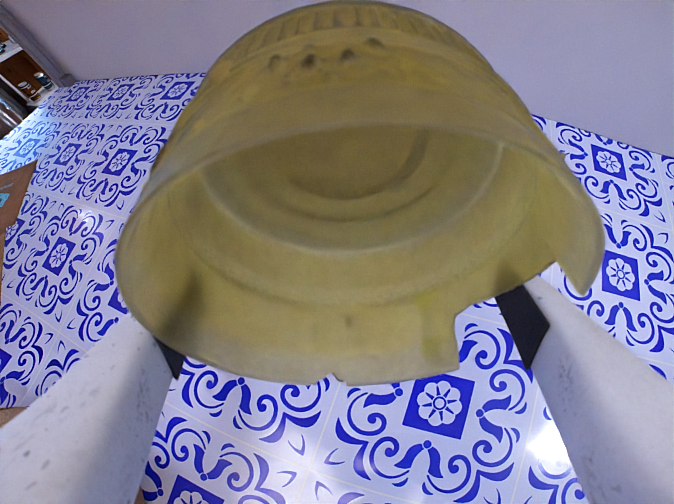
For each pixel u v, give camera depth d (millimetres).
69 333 386
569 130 469
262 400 333
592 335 71
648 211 389
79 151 575
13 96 1839
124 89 664
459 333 347
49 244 466
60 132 628
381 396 326
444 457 291
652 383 56
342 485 288
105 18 548
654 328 316
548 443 282
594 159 439
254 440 314
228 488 291
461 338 344
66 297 413
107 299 405
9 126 1687
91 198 501
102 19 552
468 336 344
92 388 59
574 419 63
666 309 324
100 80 718
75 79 746
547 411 297
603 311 336
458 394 318
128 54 626
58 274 434
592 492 54
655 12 305
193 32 544
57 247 460
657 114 389
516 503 259
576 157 443
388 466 293
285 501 283
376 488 284
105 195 498
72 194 515
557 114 468
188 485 293
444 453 293
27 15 601
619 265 358
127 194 491
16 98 1850
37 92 1817
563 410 68
